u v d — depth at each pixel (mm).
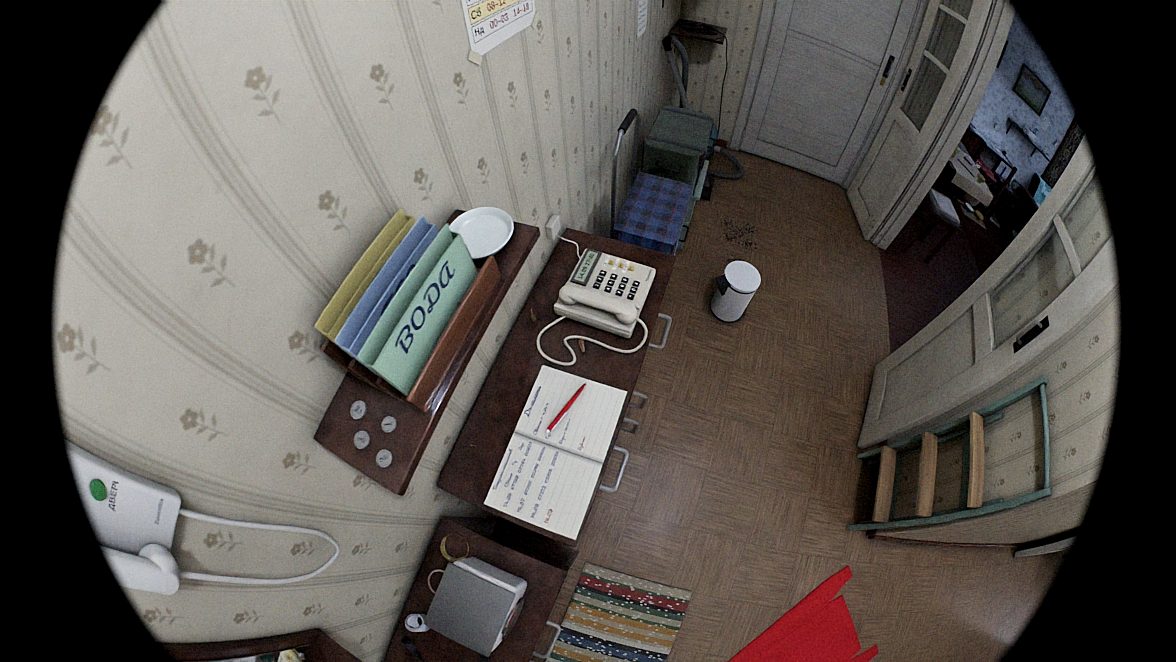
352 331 331
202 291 205
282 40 184
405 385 366
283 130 236
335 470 430
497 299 470
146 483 135
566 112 821
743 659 1007
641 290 922
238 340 255
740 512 1331
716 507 1350
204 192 180
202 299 206
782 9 1450
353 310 326
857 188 2086
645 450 1480
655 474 1430
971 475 660
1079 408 308
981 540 897
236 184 210
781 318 1763
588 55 811
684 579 1215
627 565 1256
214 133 168
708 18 1698
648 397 1592
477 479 742
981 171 2053
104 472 86
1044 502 352
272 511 314
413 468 373
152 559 106
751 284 1531
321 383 382
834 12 1307
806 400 1547
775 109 2064
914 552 1111
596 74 908
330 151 300
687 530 1312
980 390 730
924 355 1165
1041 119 1156
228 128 179
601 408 811
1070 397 358
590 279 943
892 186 1670
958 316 976
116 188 91
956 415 929
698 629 1104
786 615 1084
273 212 261
